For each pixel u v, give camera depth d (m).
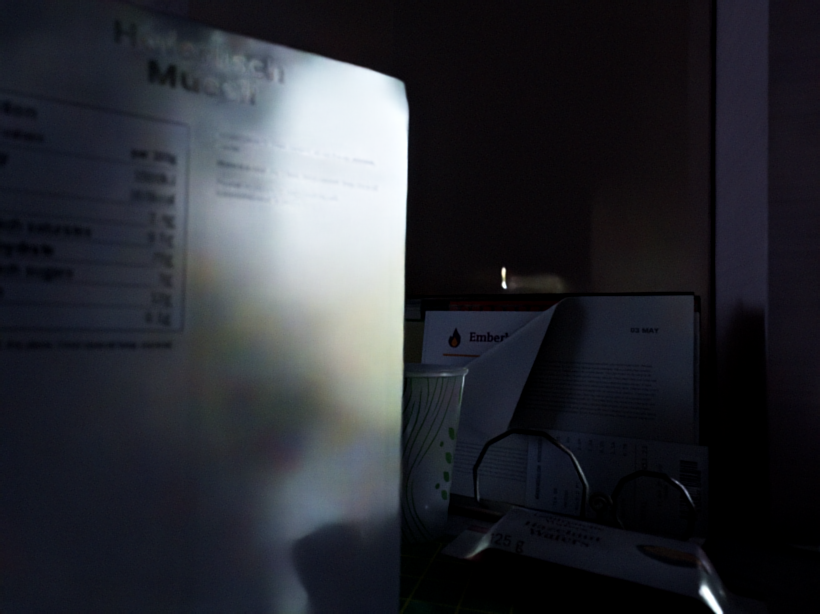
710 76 0.550
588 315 0.420
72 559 0.153
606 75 0.575
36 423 0.150
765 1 0.392
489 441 0.409
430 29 0.637
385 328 0.203
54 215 0.153
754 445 0.407
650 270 0.554
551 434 0.414
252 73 0.181
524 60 0.602
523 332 0.430
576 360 0.418
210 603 0.170
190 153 0.171
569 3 0.590
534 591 0.269
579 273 0.575
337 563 0.191
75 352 0.154
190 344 0.169
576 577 0.261
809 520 0.369
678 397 0.381
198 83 0.173
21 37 0.151
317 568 0.187
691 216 0.545
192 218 0.170
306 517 0.186
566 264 0.579
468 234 0.613
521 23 0.605
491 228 0.606
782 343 0.378
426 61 0.637
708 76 0.546
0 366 0.146
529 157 0.596
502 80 0.609
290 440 0.184
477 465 0.412
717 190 0.533
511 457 0.426
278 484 0.181
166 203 0.167
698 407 0.376
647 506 0.375
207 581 0.170
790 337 0.376
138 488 0.161
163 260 0.166
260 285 0.180
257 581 0.177
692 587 0.241
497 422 0.421
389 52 0.805
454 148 0.622
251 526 0.177
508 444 0.429
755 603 0.260
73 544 0.153
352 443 0.195
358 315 0.197
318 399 0.189
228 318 0.175
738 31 0.463
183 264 0.169
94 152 0.158
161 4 0.944
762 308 0.389
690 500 0.352
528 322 0.433
